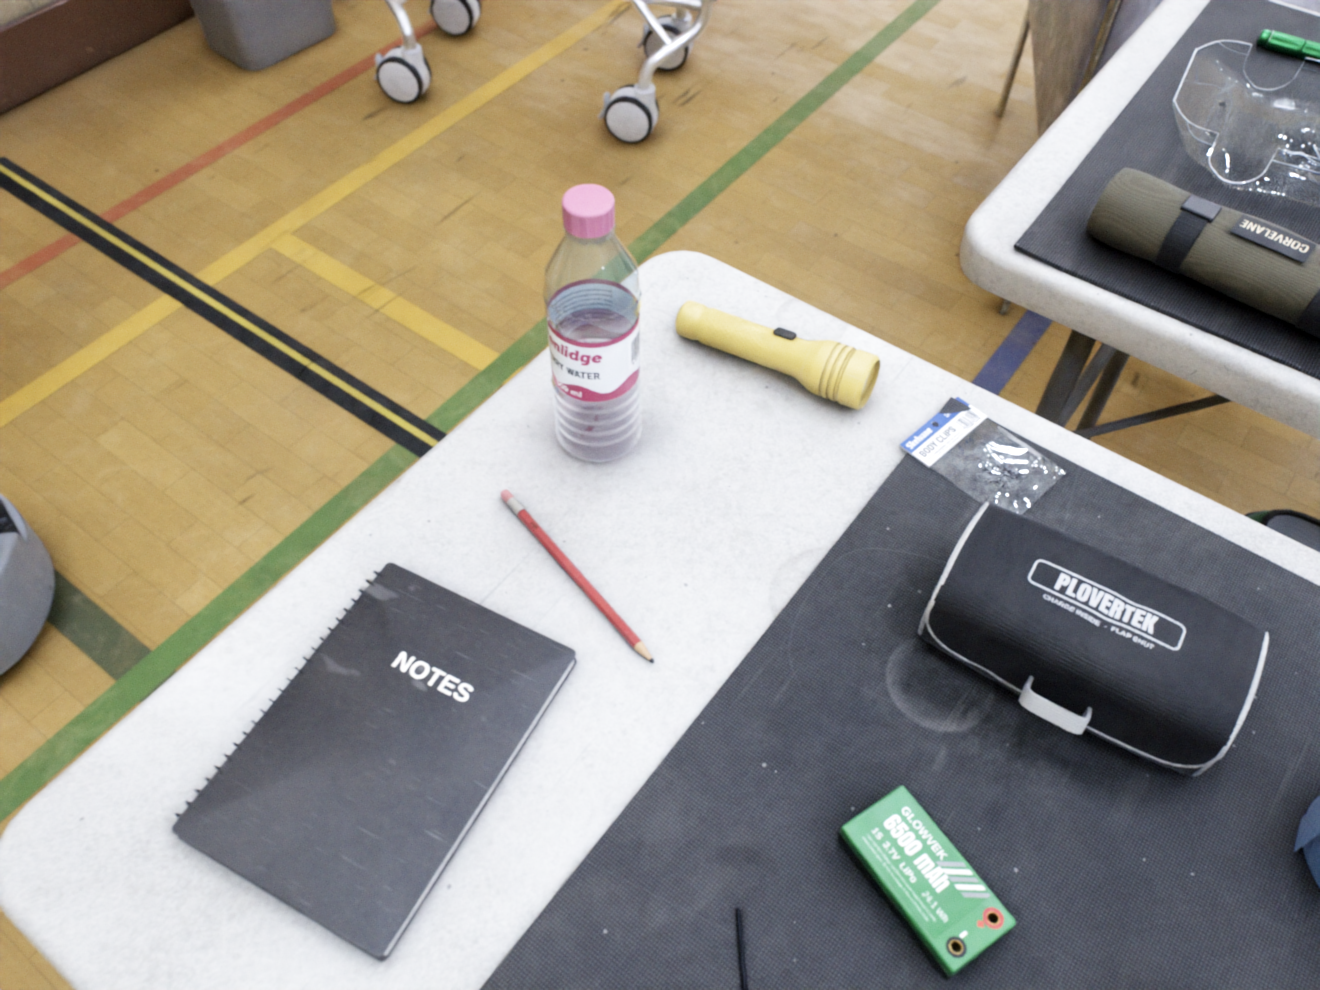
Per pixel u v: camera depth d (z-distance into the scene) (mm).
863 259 2067
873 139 2309
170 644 1536
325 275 2024
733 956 579
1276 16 1192
